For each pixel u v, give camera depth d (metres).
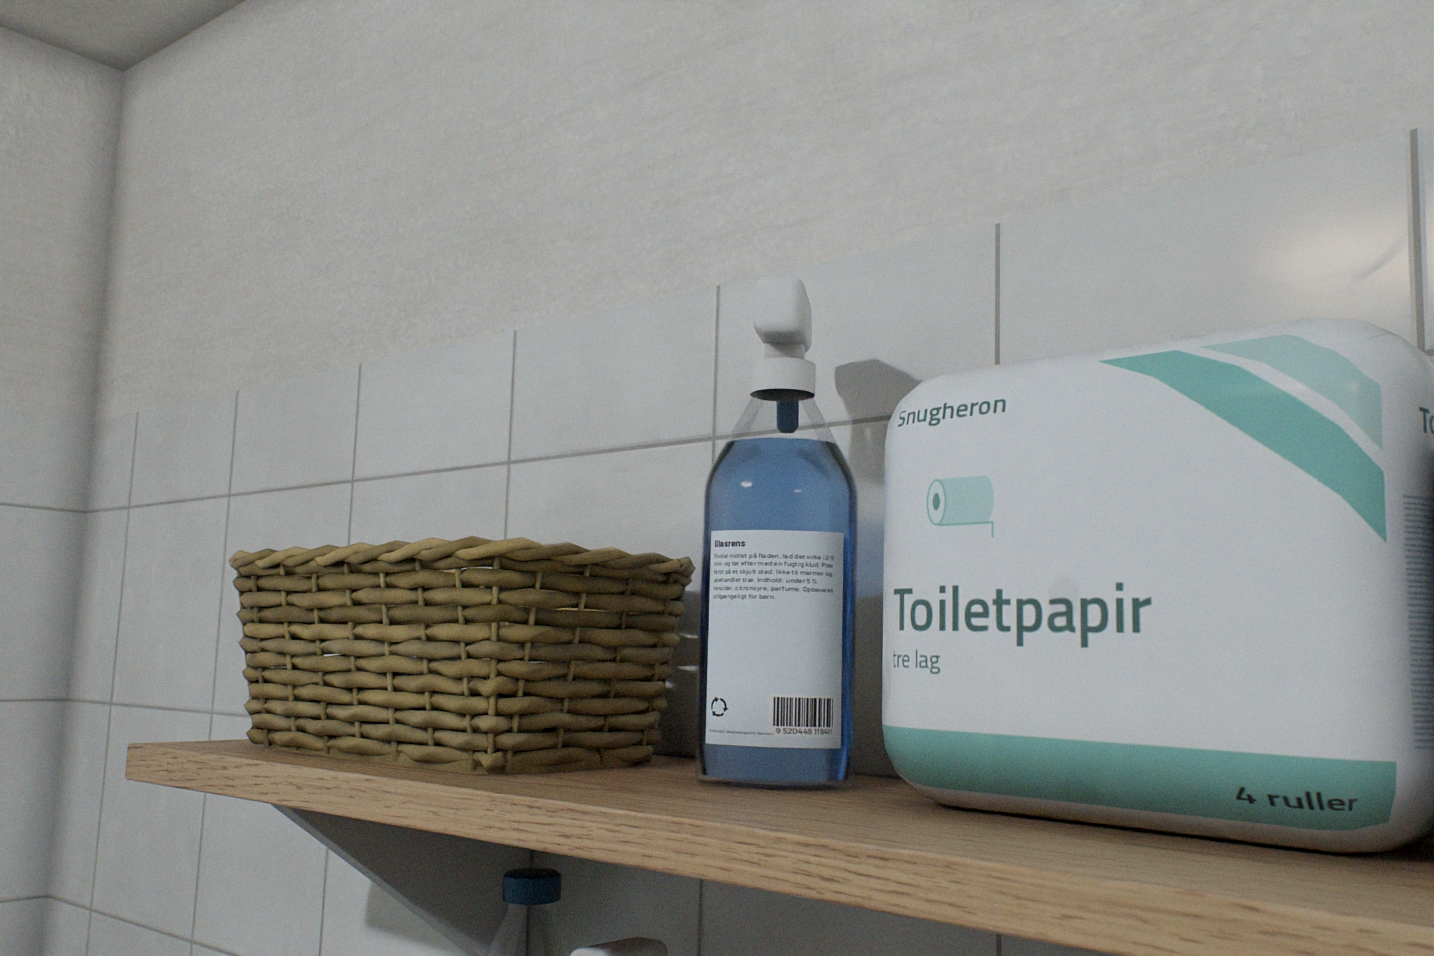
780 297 0.636
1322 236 0.588
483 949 0.842
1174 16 0.647
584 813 0.536
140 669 1.280
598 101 0.928
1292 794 0.444
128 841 1.254
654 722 0.728
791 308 0.636
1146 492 0.488
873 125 0.762
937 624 0.542
